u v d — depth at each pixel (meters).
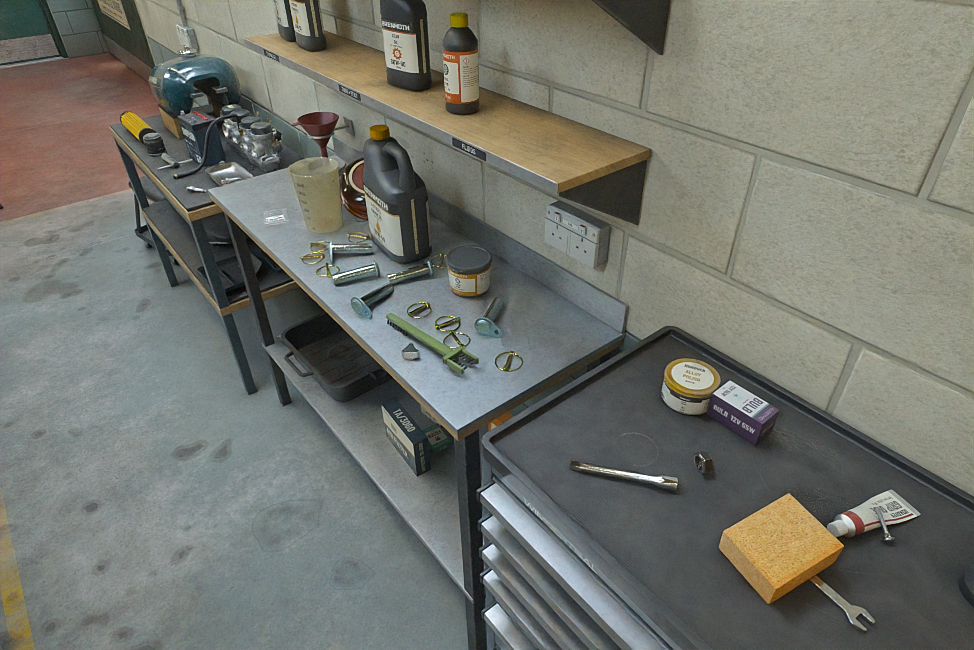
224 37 2.576
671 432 0.961
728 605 0.739
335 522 2.001
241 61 2.520
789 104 0.864
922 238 0.797
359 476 2.149
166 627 1.733
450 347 1.270
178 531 1.981
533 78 1.245
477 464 1.212
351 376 2.106
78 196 3.978
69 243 3.488
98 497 2.090
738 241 1.017
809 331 0.975
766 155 0.922
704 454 0.887
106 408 2.431
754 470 0.900
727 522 0.831
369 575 1.852
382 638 1.702
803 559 0.737
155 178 2.225
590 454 0.928
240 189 1.904
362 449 1.852
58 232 3.594
